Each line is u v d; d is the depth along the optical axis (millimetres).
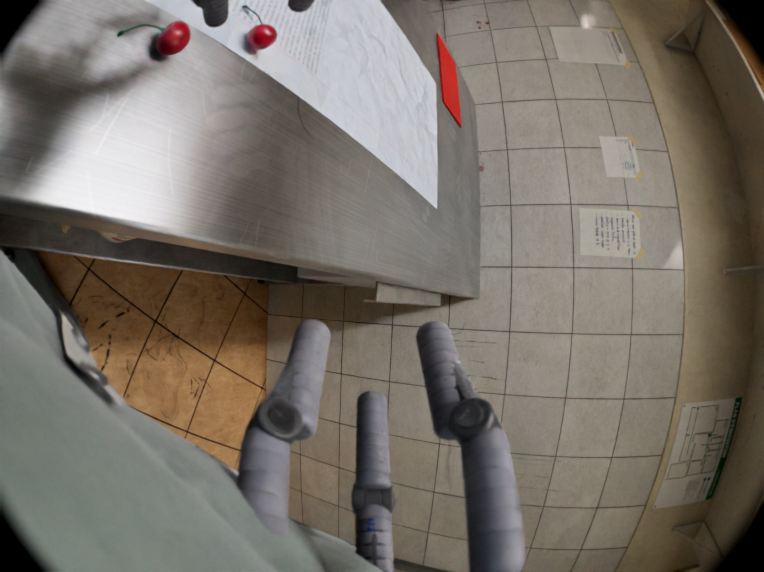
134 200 158
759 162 464
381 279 472
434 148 640
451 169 754
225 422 1221
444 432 97
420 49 588
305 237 306
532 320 983
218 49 193
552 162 978
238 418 1286
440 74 708
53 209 111
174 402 1015
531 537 882
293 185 288
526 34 1017
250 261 1077
